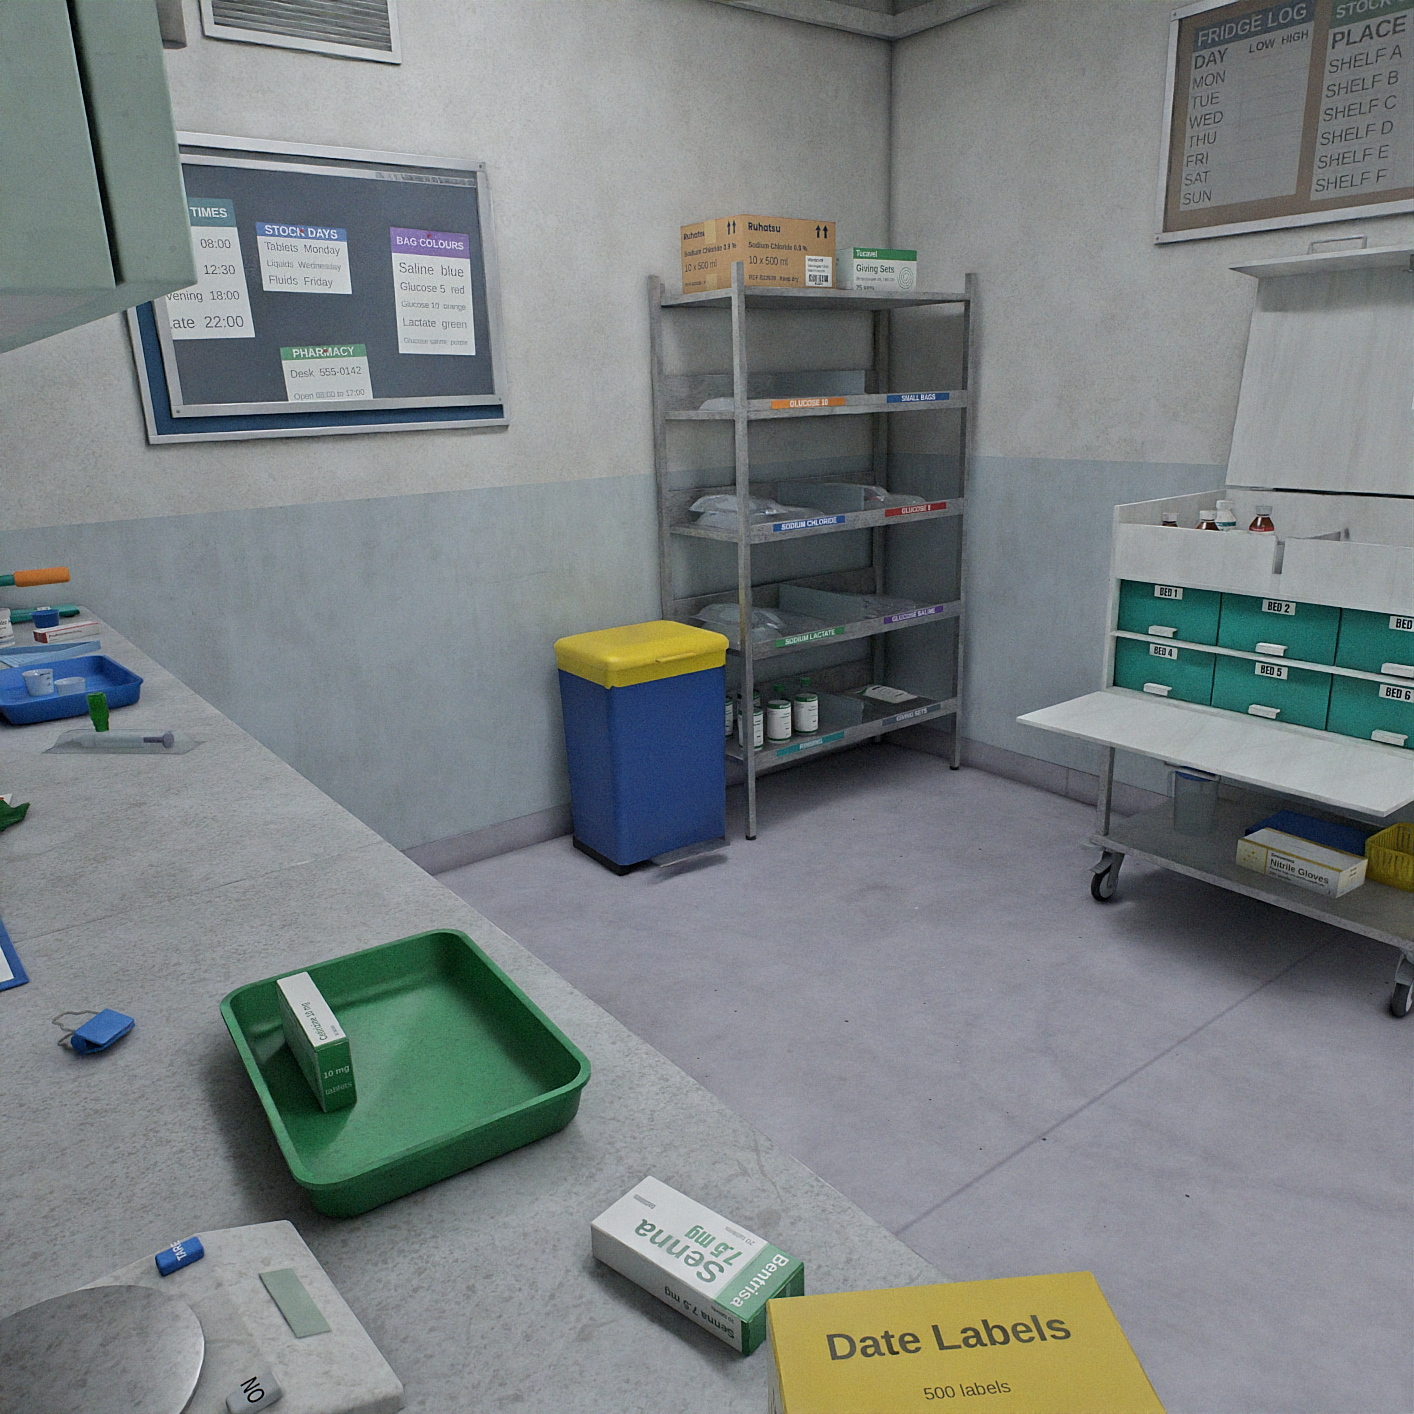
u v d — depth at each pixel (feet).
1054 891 9.713
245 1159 2.156
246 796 4.129
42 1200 2.063
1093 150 10.194
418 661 9.927
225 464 8.607
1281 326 9.104
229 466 8.628
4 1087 2.410
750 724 10.678
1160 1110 6.797
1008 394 11.457
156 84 0.871
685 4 10.178
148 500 8.332
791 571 12.430
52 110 0.829
